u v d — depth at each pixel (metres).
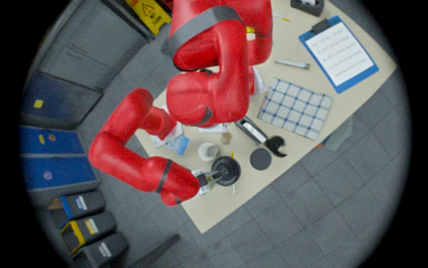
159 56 1.847
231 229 1.490
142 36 1.814
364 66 0.651
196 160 0.842
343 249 1.213
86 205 1.686
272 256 1.371
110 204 1.901
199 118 0.239
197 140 0.848
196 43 0.239
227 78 0.218
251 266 1.412
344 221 1.236
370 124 1.234
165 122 0.813
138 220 1.774
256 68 0.790
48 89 1.472
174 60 0.270
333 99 0.686
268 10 0.330
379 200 1.166
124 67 1.986
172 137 0.876
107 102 2.023
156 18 1.743
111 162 0.387
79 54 1.477
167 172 0.419
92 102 2.001
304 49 0.733
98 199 1.862
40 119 1.683
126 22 1.581
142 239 1.745
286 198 1.382
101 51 1.610
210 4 0.252
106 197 1.926
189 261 1.577
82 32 1.336
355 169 1.246
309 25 0.732
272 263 1.366
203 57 0.253
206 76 0.233
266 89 0.759
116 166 0.393
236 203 0.771
